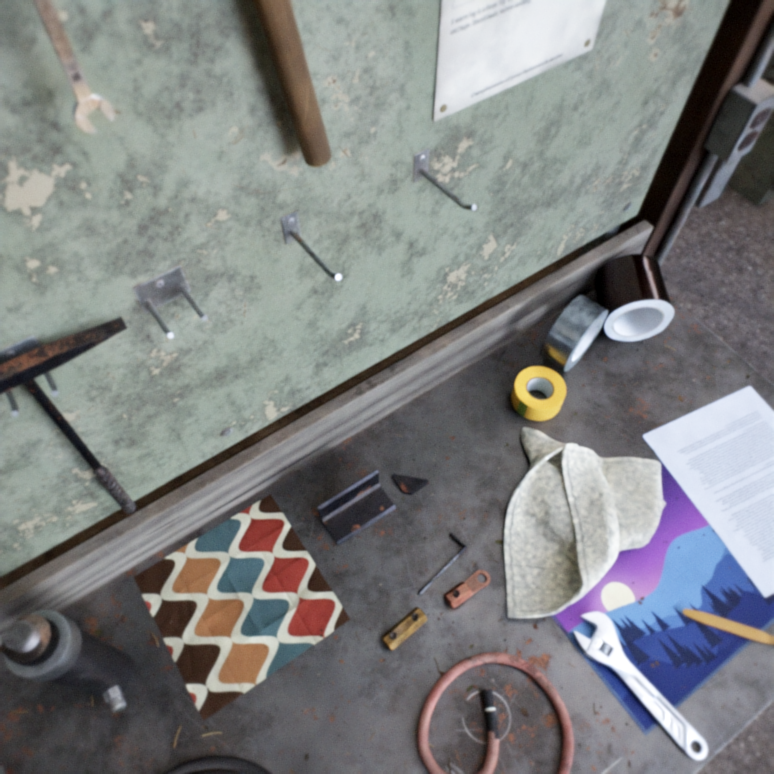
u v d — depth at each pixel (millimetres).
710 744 819
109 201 519
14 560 798
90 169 490
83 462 738
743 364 1107
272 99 537
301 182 621
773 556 938
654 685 853
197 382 752
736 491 989
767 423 1048
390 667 868
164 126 500
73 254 535
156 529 899
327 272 624
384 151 655
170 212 560
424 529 964
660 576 925
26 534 774
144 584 926
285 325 769
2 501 706
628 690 850
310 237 684
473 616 900
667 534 956
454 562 939
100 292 579
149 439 778
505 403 1072
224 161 554
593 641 868
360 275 783
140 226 553
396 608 907
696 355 1117
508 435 1042
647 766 807
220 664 871
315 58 532
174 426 788
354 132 614
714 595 911
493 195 823
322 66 542
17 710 845
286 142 577
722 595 911
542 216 932
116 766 812
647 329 1114
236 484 938
